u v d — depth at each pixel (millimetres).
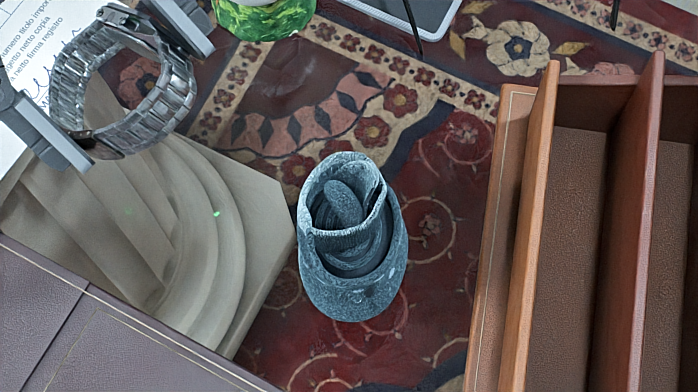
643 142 520
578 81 571
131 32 454
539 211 529
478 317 591
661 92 521
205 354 590
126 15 456
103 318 596
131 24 453
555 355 585
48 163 441
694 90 557
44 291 599
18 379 584
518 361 507
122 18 455
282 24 641
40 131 433
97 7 660
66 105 483
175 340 592
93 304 599
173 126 446
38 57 650
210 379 585
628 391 477
